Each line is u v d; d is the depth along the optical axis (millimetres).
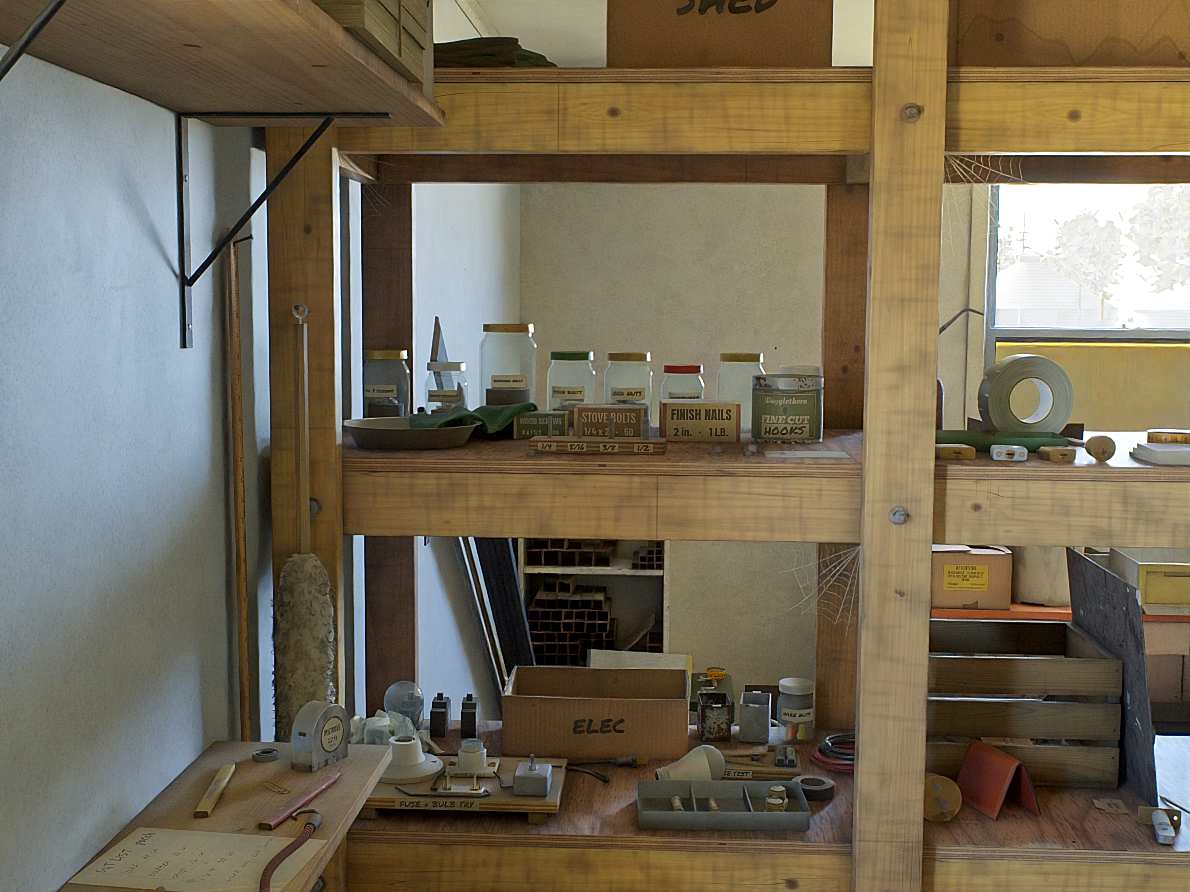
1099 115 1822
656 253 5043
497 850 1965
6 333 1181
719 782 2098
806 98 1840
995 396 2128
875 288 1822
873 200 1812
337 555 1898
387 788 2037
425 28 1459
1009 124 1829
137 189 1465
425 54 1611
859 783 1888
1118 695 2139
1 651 1180
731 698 4829
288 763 1648
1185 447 1944
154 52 1194
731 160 2330
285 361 1873
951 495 1881
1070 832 1977
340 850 1939
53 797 1283
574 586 5036
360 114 1566
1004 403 2130
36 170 1233
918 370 1829
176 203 1579
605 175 2343
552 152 1878
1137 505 1869
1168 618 4471
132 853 1375
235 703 1817
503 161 2350
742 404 5080
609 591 5161
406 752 2086
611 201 5033
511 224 4800
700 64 2081
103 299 1381
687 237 5031
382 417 2174
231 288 1727
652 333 5072
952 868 1932
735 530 1902
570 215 5046
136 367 1468
